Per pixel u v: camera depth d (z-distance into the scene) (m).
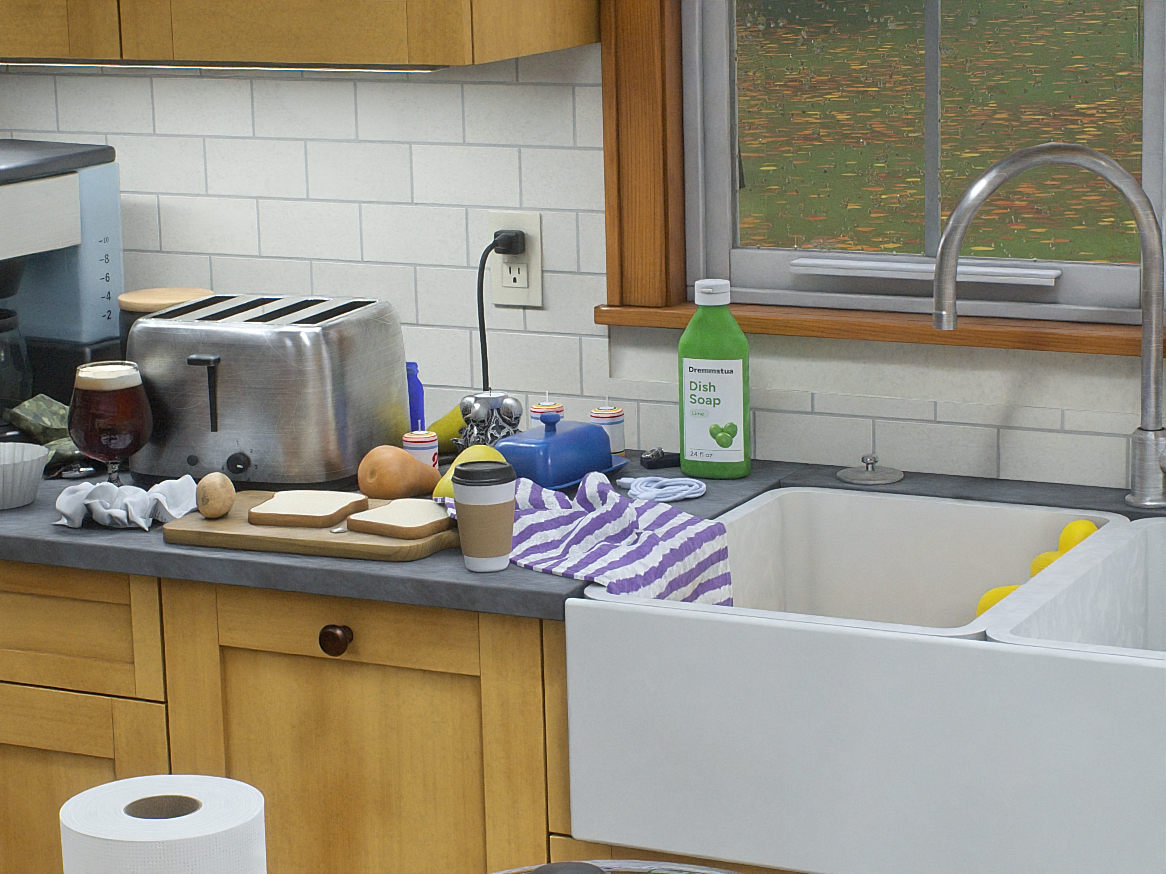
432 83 3.655
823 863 2.902
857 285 3.527
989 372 3.412
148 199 3.877
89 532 3.286
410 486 3.349
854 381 3.489
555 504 3.214
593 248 3.600
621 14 3.516
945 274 3.138
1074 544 3.210
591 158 3.577
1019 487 3.380
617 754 2.982
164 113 3.839
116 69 3.859
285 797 3.223
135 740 3.290
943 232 3.142
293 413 3.399
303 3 3.337
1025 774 2.788
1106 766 2.750
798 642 2.867
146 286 3.905
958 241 3.134
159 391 3.458
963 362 3.424
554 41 3.439
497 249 3.626
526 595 3.001
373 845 3.183
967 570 3.338
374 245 3.737
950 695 2.806
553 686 3.037
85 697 3.309
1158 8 3.302
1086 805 2.766
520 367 3.677
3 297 3.657
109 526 3.311
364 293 3.757
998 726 2.791
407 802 3.153
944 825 2.835
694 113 3.561
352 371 3.436
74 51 3.489
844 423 3.497
